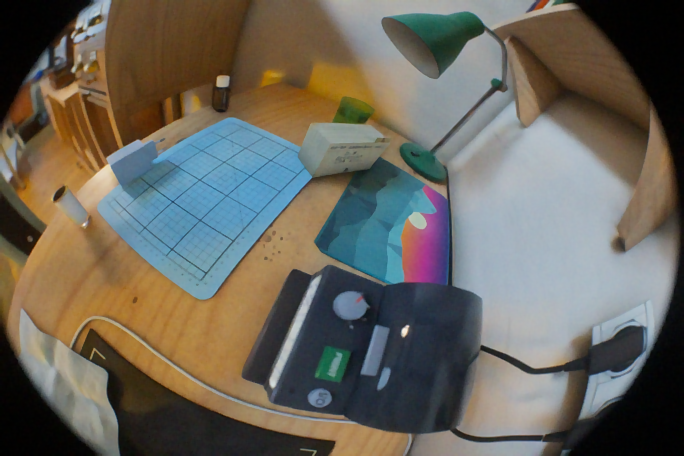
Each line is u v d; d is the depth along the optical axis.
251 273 0.204
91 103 0.251
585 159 0.126
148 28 0.132
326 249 0.250
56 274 0.087
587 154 0.121
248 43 0.415
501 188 0.303
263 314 0.185
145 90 0.280
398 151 0.476
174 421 0.078
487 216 0.313
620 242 0.062
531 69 0.165
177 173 0.226
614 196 0.077
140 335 0.120
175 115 0.707
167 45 0.222
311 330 0.124
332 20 0.320
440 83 0.393
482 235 0.304
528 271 0.183
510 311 0.177
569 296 0.109
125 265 0.148
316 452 0.102
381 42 0.349
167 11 0.124
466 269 0.300
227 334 0.161
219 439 0.084
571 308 0.100
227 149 0.280
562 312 0.108
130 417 0.052
